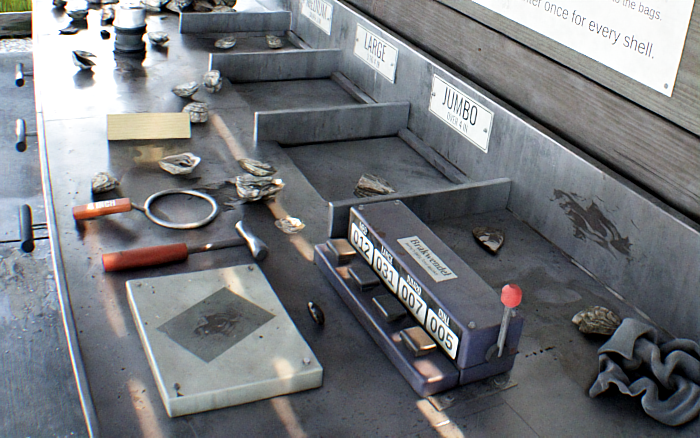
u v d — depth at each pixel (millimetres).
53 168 1053
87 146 1151
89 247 887
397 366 803
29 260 2104
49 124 1192
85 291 800
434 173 1368
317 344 825
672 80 1011
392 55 1541
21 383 1599
